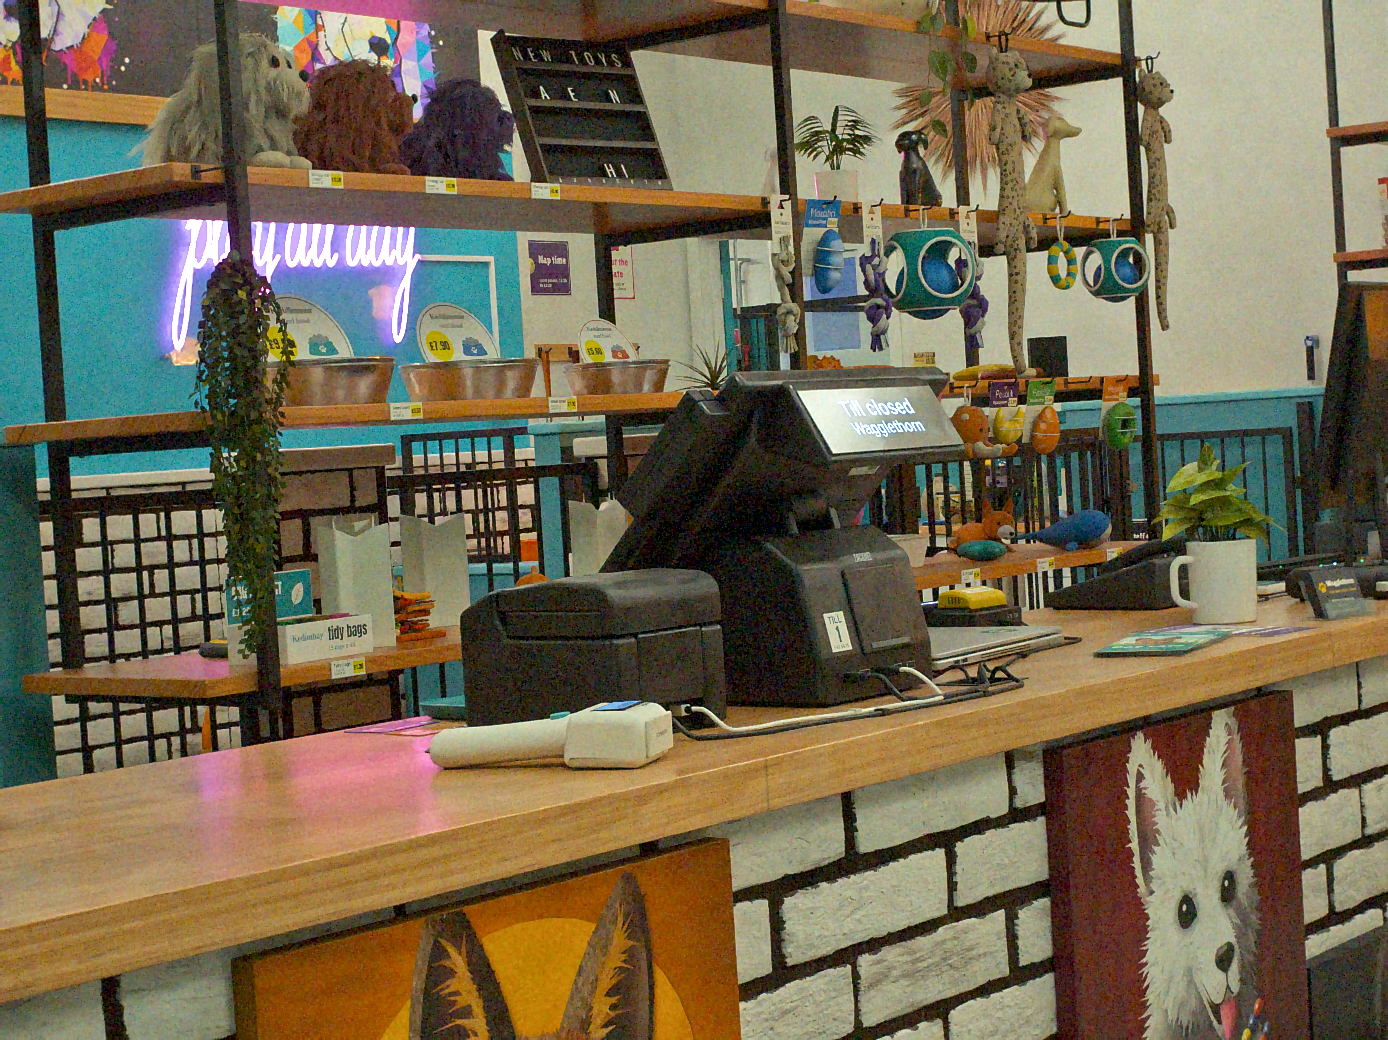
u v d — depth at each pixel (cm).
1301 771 293.3
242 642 366.3
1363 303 352.3
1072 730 246.4
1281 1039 282.6
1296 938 286.1
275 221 434.7
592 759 206.2
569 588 224.2
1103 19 947.3
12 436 391.6
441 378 430.2
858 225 520.7
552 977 189.2
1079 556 559.4
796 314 471.7
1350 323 351.0
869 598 249.5
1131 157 579.4
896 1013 228.6
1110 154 949.3
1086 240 588.3
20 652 403.6
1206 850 269.8
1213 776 271.4
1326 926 298.8
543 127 453.7
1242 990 275.5
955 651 273.4
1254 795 278.8
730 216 480.9
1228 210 920.3
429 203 420.3
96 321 690.2
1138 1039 257.5
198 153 392.6
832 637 243.5
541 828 187.0
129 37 700.4
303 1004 169.9
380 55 775.5
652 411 491.0
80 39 687.3
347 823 184.9
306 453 447.9
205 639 439.5
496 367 430.4
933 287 501.8
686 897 201.7
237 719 721.6
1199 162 926.3
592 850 191.3
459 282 801.0
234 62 370.0
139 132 703.2
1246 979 276.3
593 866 196.5
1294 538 777.8
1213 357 928.1
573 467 513.6
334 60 760.5
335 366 399.7
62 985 153.3
